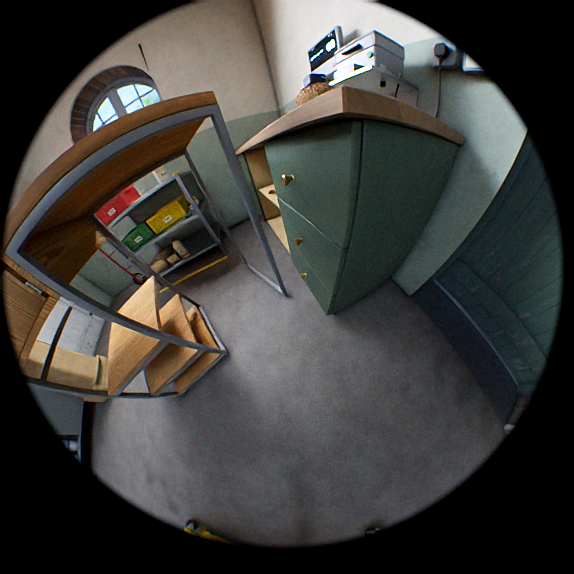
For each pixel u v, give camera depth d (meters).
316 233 0.368
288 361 0.620
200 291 1.075
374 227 0.266
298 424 0.403
